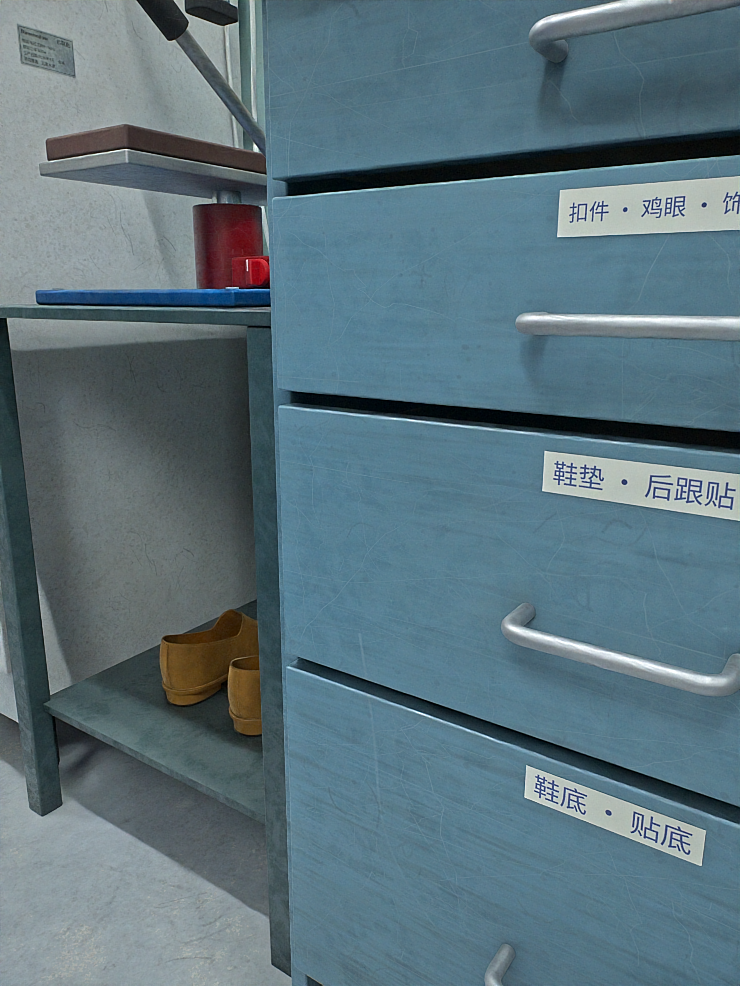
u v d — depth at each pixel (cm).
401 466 45.9
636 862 42.4
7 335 82.2
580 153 41.5
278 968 73.2
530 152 37.9
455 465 43.8
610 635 40.5
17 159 86.1
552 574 41.7
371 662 50.5
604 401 38.1
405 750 50.4
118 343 100.7
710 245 34.0
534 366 39.8
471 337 41.6
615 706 41.2
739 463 35.2
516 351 40.2
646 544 38.4
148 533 109.4
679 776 39.9
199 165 72.3
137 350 103.3
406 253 42.8
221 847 89.6
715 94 32.7
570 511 40.4
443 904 51.2
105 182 77.1
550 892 46.1
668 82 33.6
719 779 38.7
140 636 110.9
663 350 36.0
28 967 73.6
